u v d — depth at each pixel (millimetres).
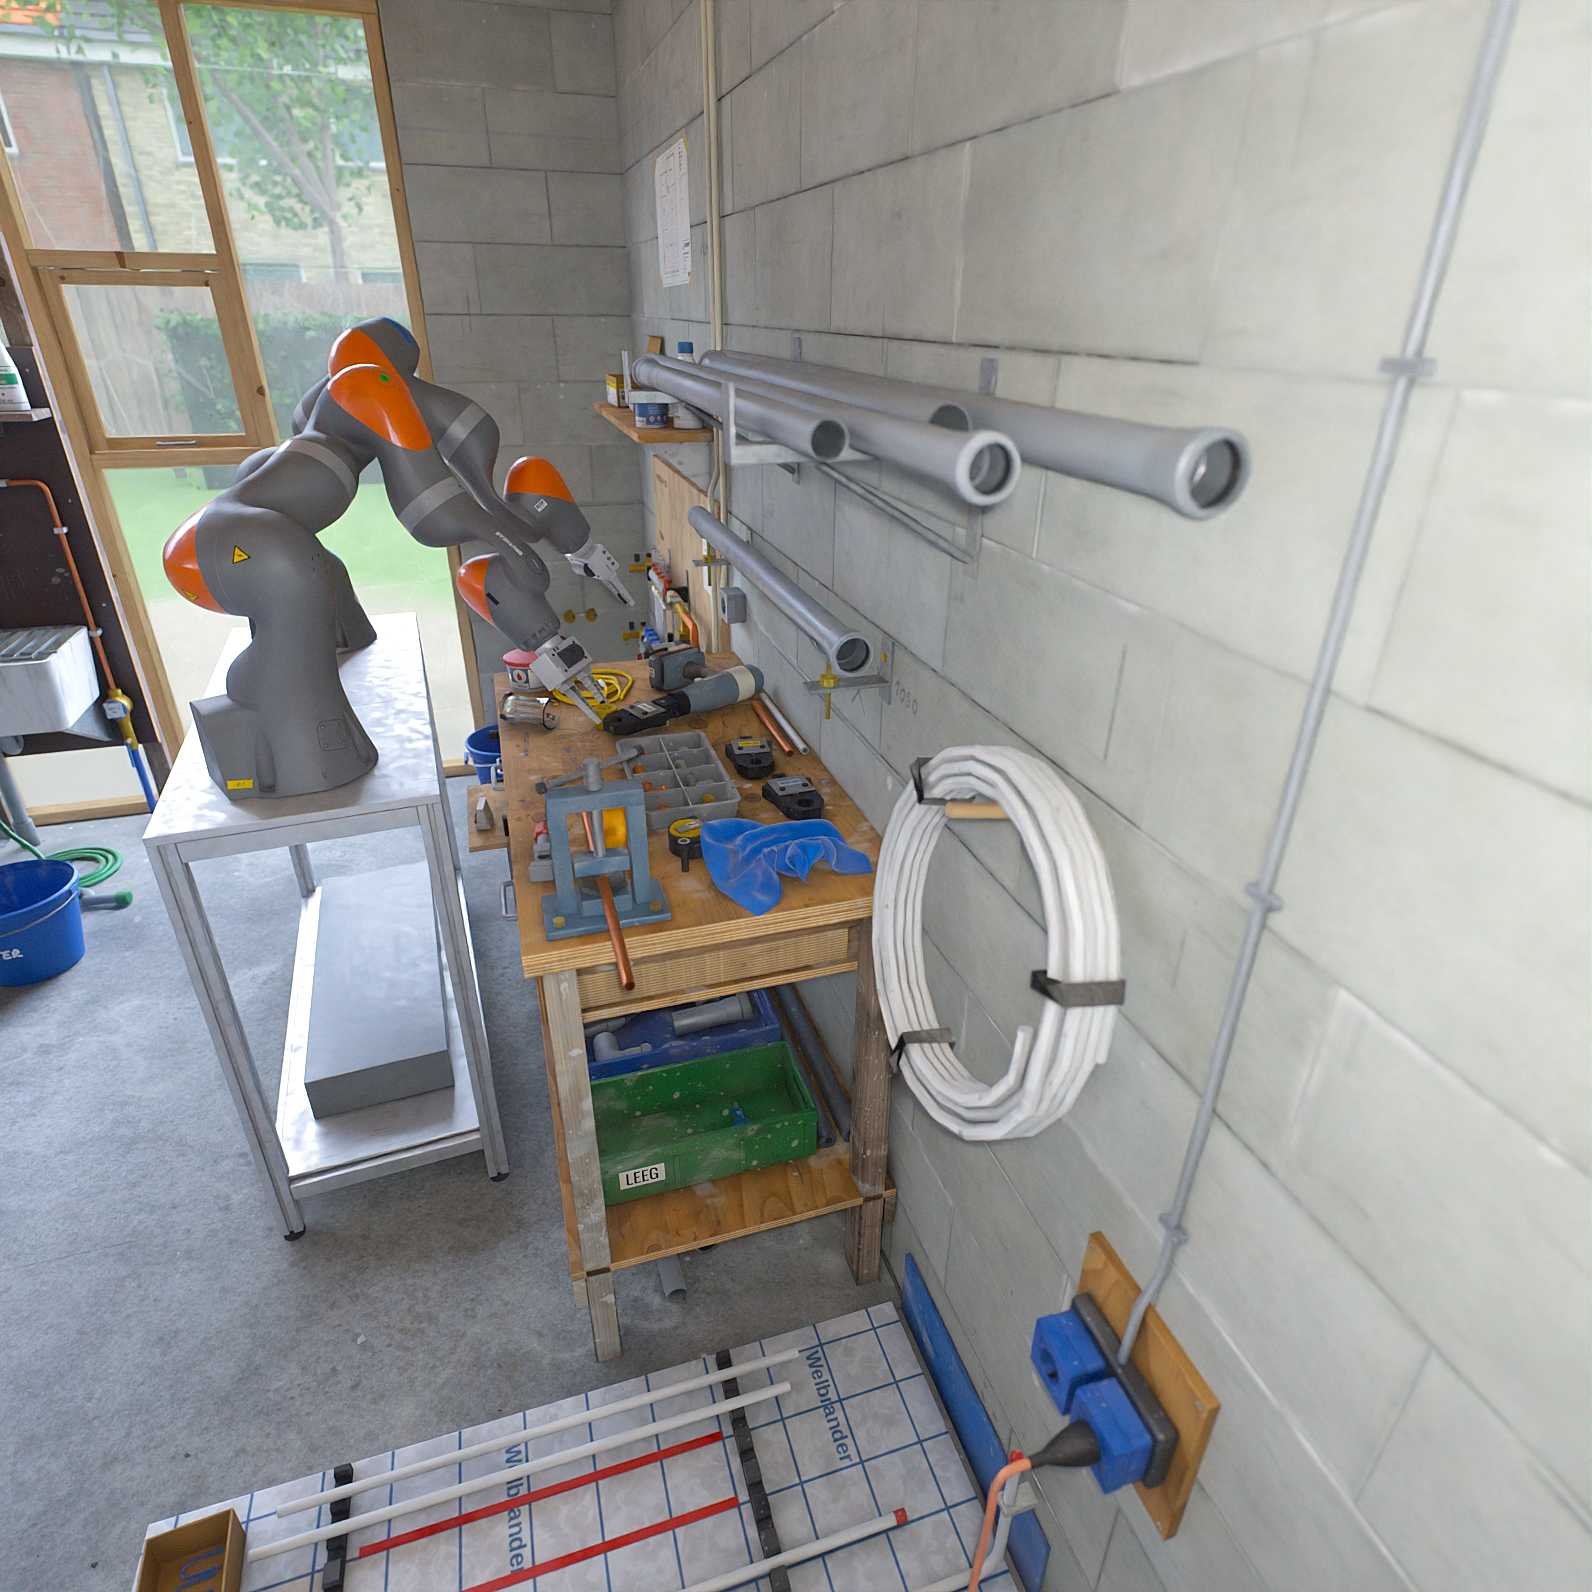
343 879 2595
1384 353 600
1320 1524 794
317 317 9800
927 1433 1546
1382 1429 717
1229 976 812
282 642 1512
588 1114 1422
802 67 1461
